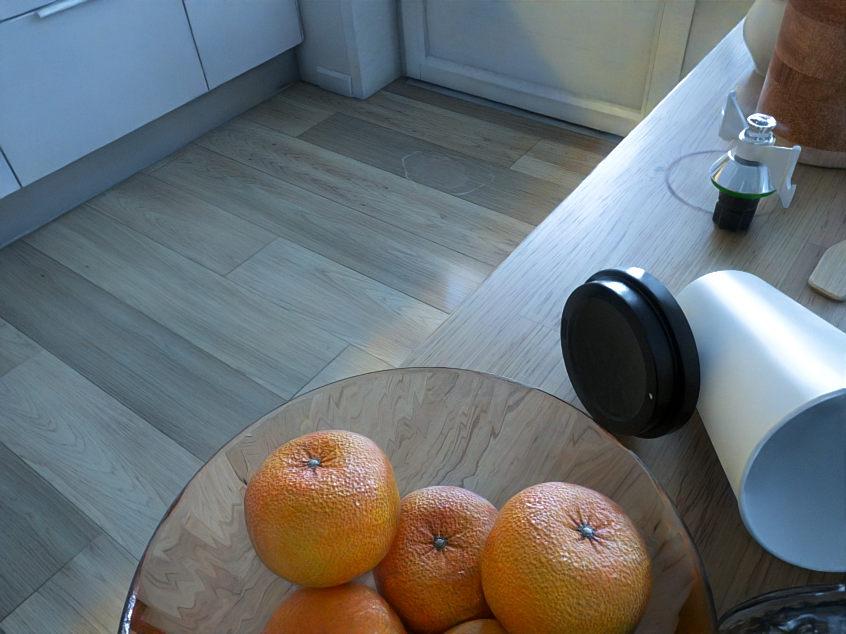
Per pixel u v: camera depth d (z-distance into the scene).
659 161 0.588
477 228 1.773
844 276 0.467
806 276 0.476
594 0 1.864
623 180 0.571
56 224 1.890
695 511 0.356
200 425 1.369
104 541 1.202
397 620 0.274
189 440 1.344
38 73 1.682
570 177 1.913
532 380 0.424
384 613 0.271
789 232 0.511
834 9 0.497
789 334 0.308
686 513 0.356
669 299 0.338
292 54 2.366
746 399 0.292
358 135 2.144
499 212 1.818
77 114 1.794
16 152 1.710
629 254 0.504
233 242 1.789
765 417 0.274
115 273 1.725
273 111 2.285
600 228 0.527
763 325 0.323
